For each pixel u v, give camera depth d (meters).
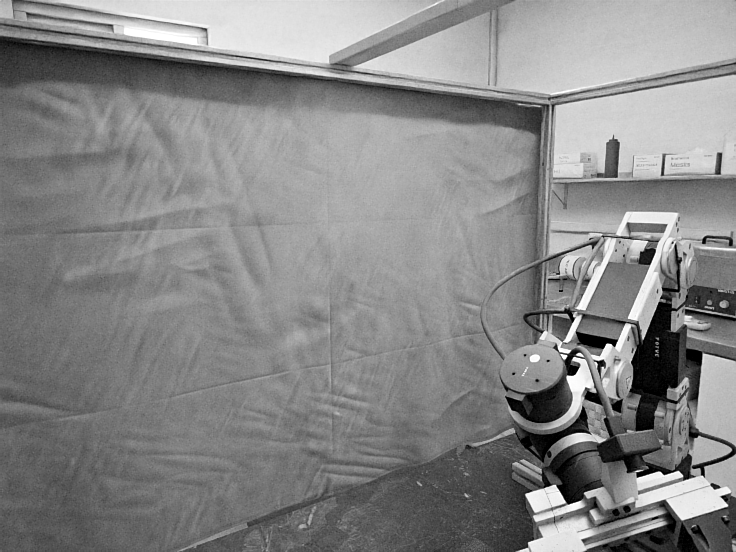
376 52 0.704
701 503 0.440
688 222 2.182
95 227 0.649
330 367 0.861
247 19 2.282
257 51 2.322
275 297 0.799
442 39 2.826
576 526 0.453
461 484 0.925
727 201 2.048
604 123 2.472
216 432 0.775
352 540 0.778
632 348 0.598
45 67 0.601
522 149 1.043
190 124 0.697
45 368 0.645
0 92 0.586
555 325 2.083
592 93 0.938
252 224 0.763
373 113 0.844
